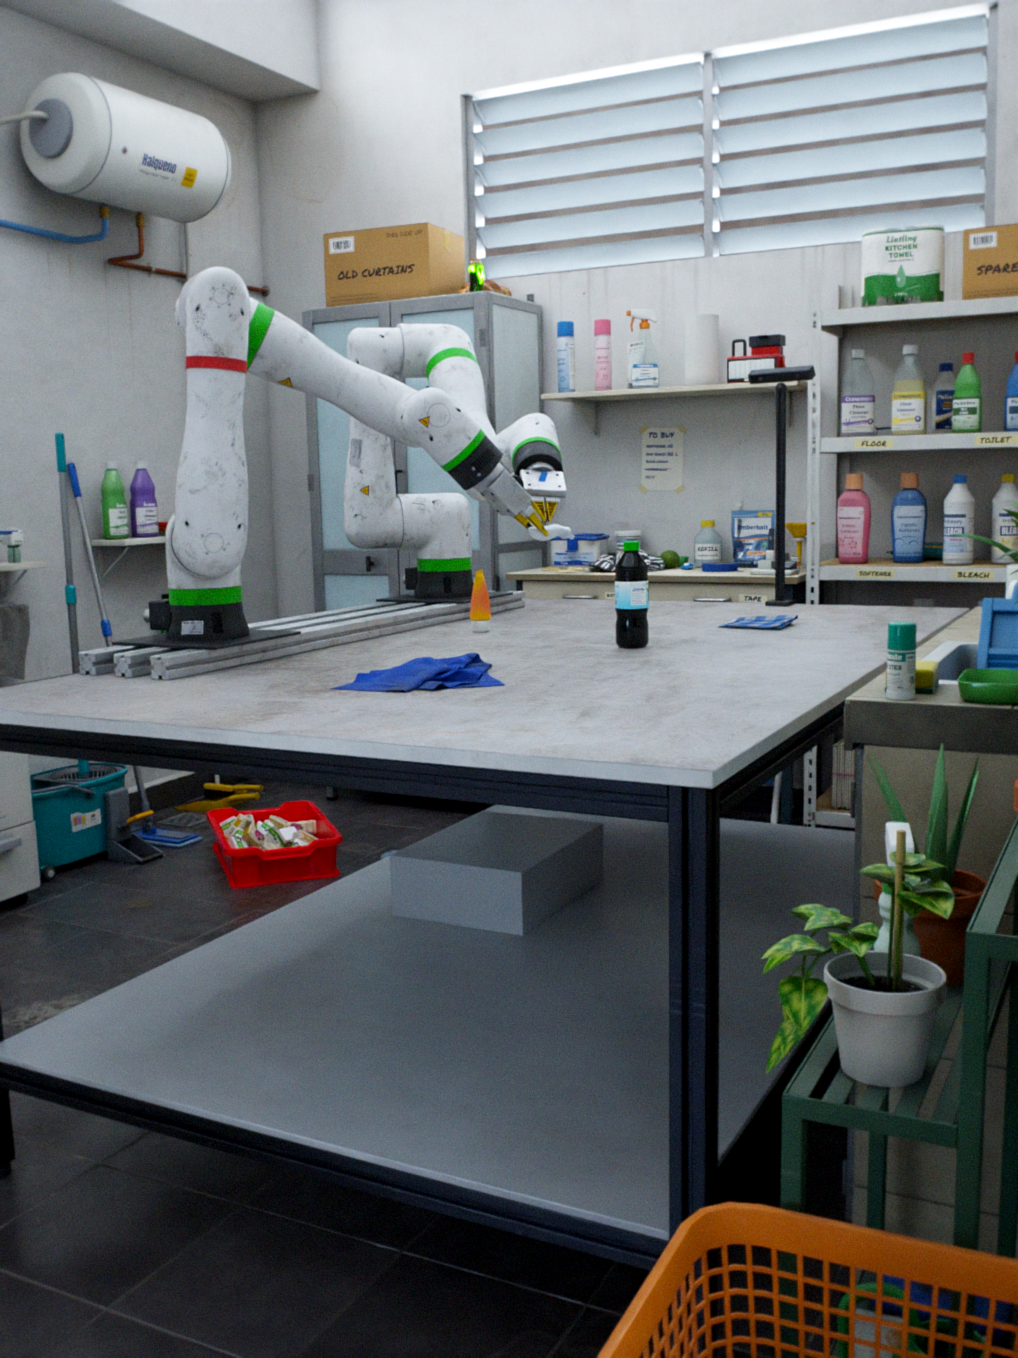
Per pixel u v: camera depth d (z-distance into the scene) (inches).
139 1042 83.28
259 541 200.67
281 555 203.96
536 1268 73.48
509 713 71.15
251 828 153.37
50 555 163.11
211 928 132.66
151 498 171.97
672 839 57.69
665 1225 61.26
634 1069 77.86
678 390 160.04
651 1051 80.28
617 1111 72.67
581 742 62.72
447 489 169.37
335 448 176.41
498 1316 69.23
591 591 161.99
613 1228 62.08
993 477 154.24
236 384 86.10
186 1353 66.66
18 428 157.49
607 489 177.19
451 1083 76.62
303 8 184.10
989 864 61.69
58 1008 112.63
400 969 95.07
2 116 152.65
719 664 88.04
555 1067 78.41
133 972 120.84
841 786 153.32
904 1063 46.99
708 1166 59.60
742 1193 80.75
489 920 102.76
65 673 166.33
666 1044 81.22
